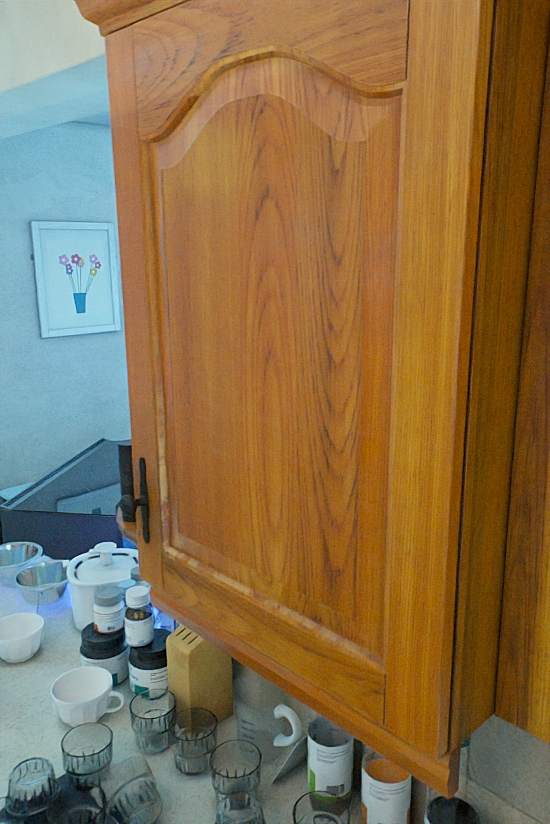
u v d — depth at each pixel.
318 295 0.654
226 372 0.775
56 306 3.599
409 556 0.626
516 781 0.982
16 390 3.541
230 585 0.842
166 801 1.202
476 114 0.514
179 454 0.873
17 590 1.932
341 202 0.615
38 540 2.477
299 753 1.228
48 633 1.718
